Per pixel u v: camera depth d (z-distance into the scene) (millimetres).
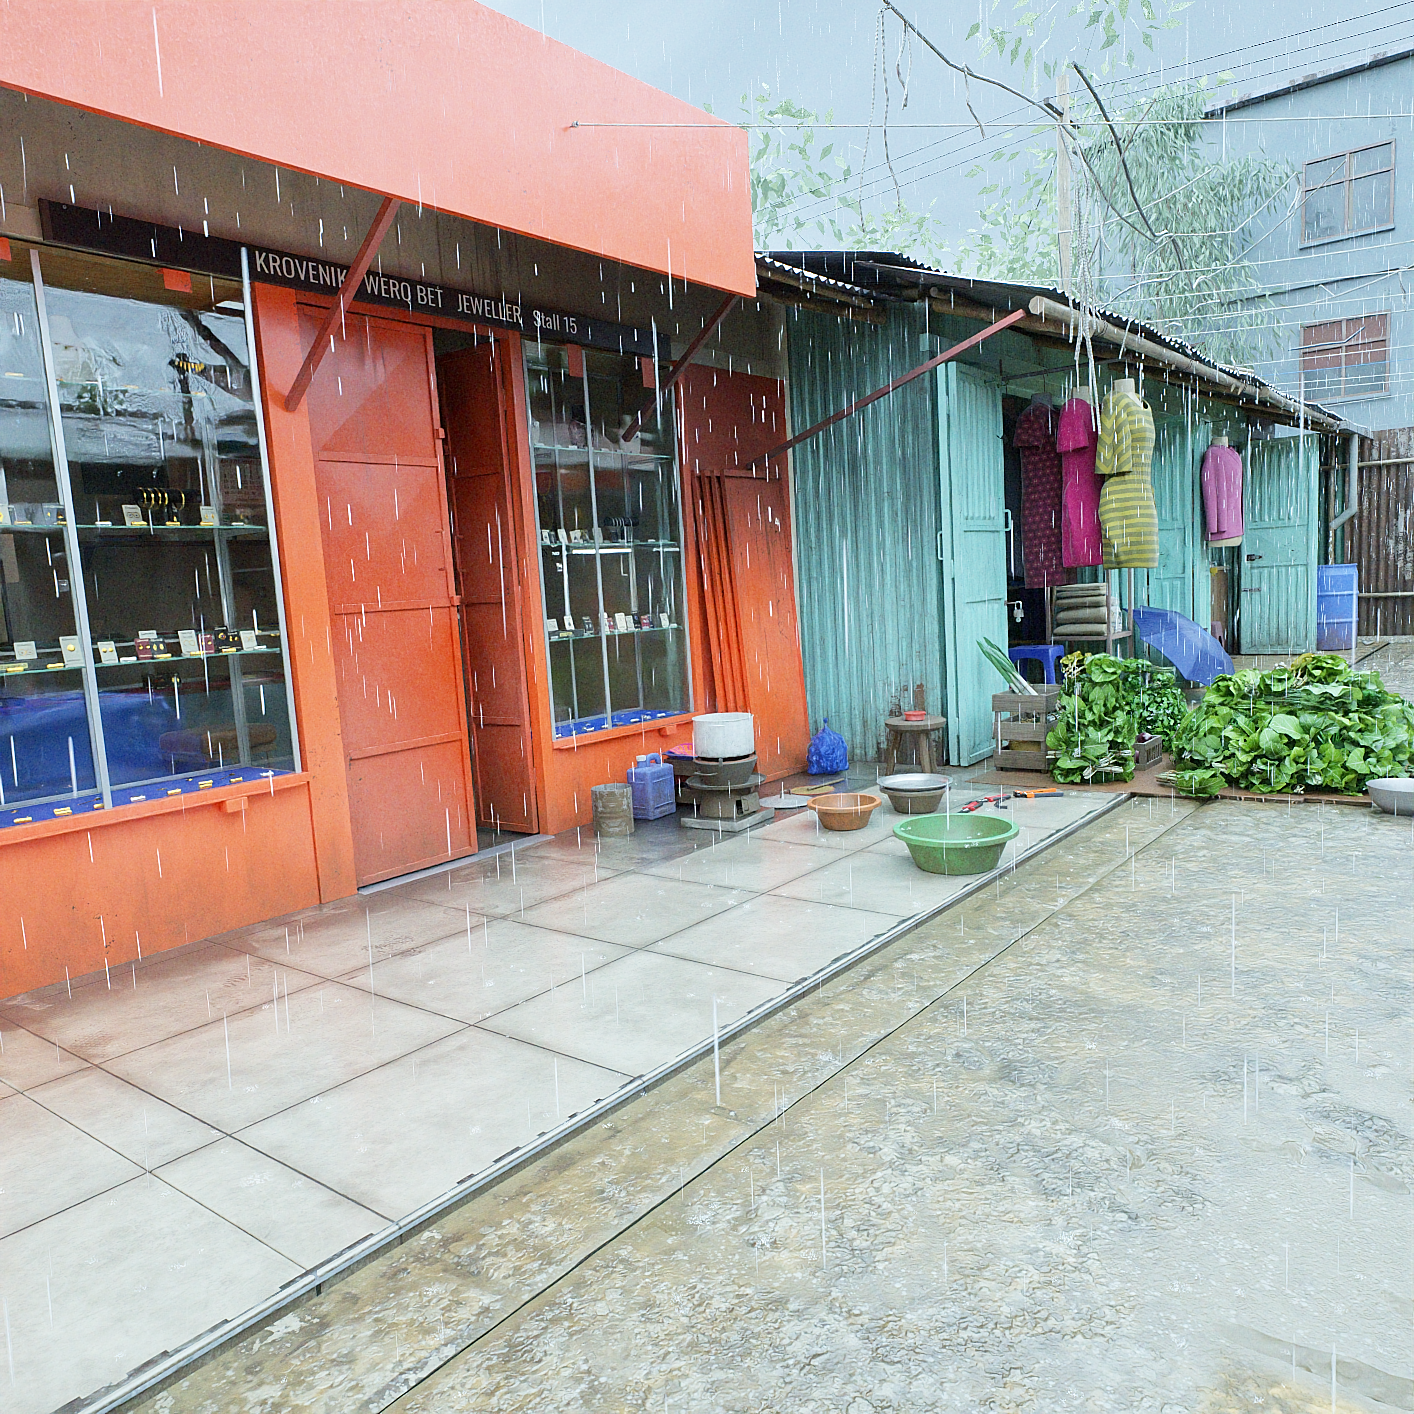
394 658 3937
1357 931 2915
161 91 2529
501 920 3404
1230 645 10659
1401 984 2549
